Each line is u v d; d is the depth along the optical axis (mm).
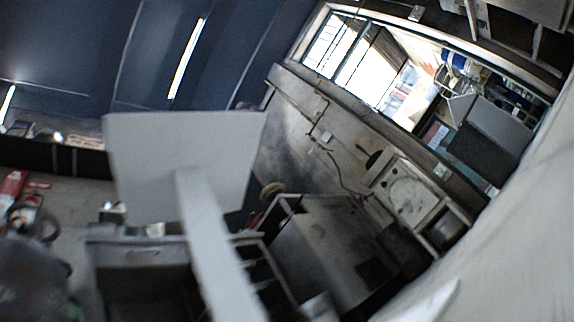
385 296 1598
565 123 345
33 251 364
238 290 480
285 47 3029
